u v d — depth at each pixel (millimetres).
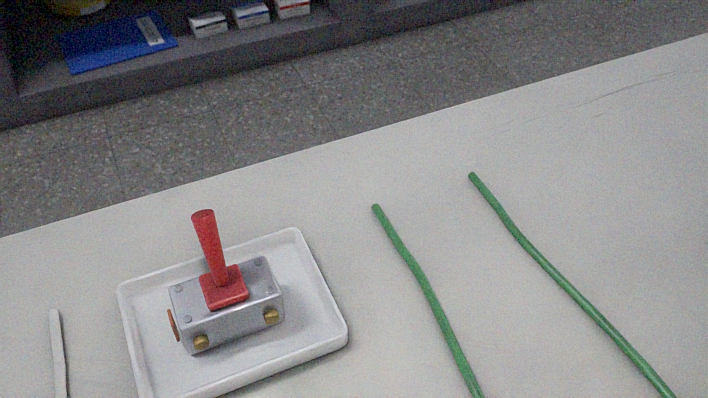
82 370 362
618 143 495
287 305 389
